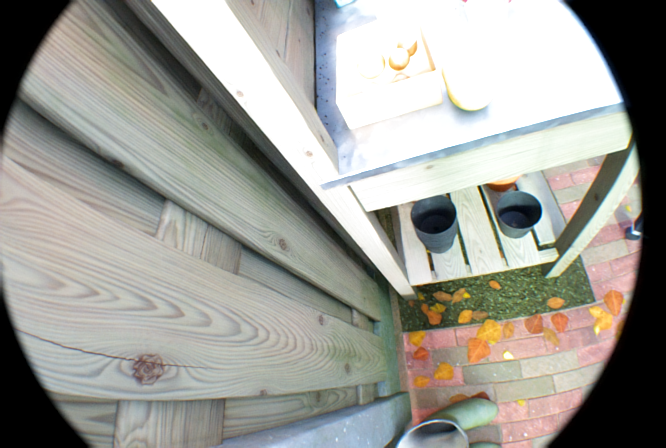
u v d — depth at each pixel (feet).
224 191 1.138
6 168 0.466
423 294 3.741
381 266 2.582
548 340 2.865
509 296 3.272
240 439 0.968
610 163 1.482
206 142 1.101
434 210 2.945
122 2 0.933
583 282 2.947
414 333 3.557
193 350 0.823
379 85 1.585
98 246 0.639
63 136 0.690
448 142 1.231
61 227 0.567
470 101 1.136
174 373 0.742
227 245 1.161
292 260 1.532
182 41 1.079
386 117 1.445
